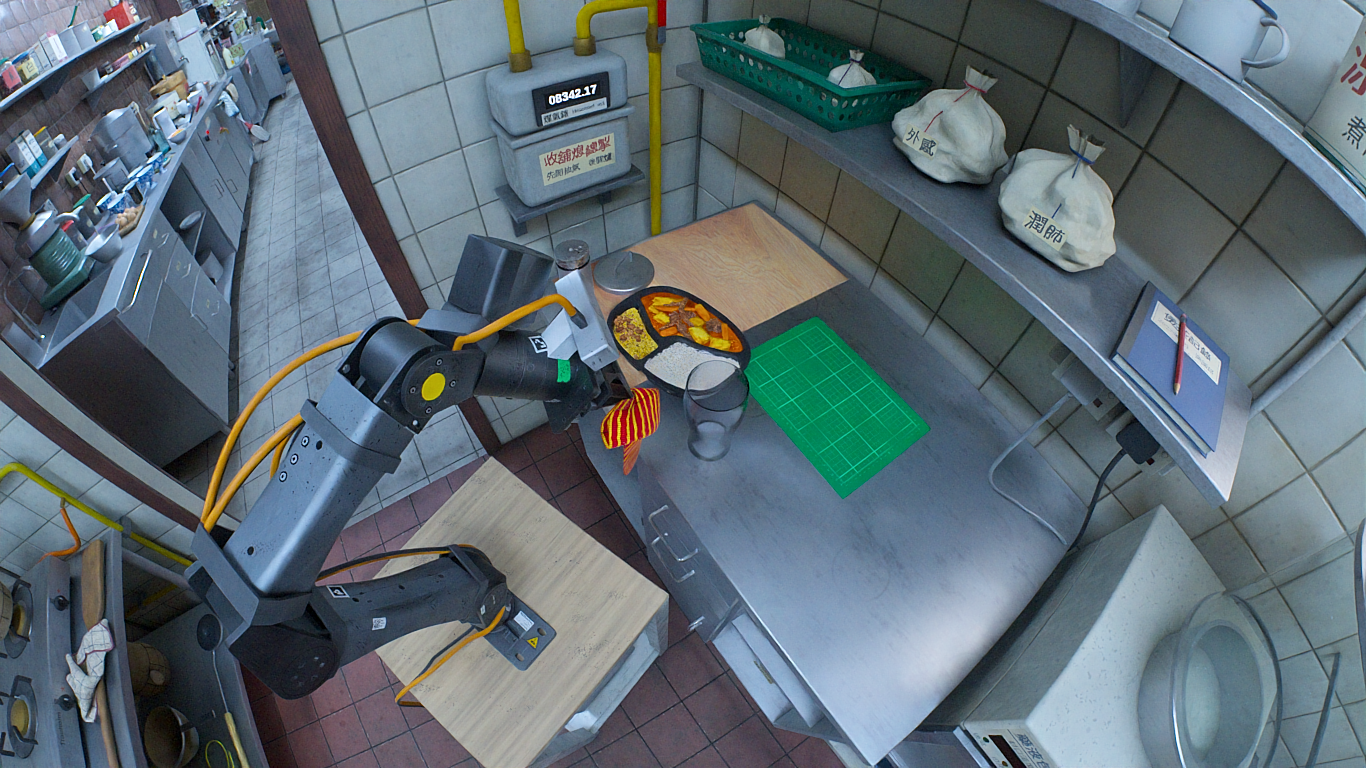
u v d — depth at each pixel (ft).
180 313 4.741
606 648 2.012
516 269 1.164
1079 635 1.434
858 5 2.055
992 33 1.582
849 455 2.440
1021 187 1.433
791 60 2.519
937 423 2.563
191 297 5.160
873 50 2.160
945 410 2.613
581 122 2.750
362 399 0.933
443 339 1.197
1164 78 1.065
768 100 2.147
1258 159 0.882
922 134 1.652
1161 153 1.233
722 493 2.327
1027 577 2.046
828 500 2.308
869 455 2.440
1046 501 2.279
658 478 2.366
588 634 2.044
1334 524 0.903
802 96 1.957
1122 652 1.312
